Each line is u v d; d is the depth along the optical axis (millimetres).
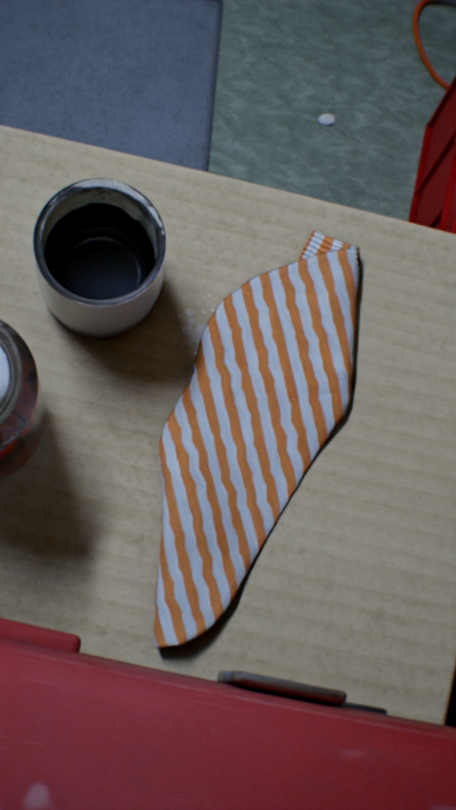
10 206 617
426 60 1632
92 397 602
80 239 603
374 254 627
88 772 395
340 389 602
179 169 628
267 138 1600
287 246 624
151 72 1605
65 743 397
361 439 608
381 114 1619
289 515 598
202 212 624
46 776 394
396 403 613
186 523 580
